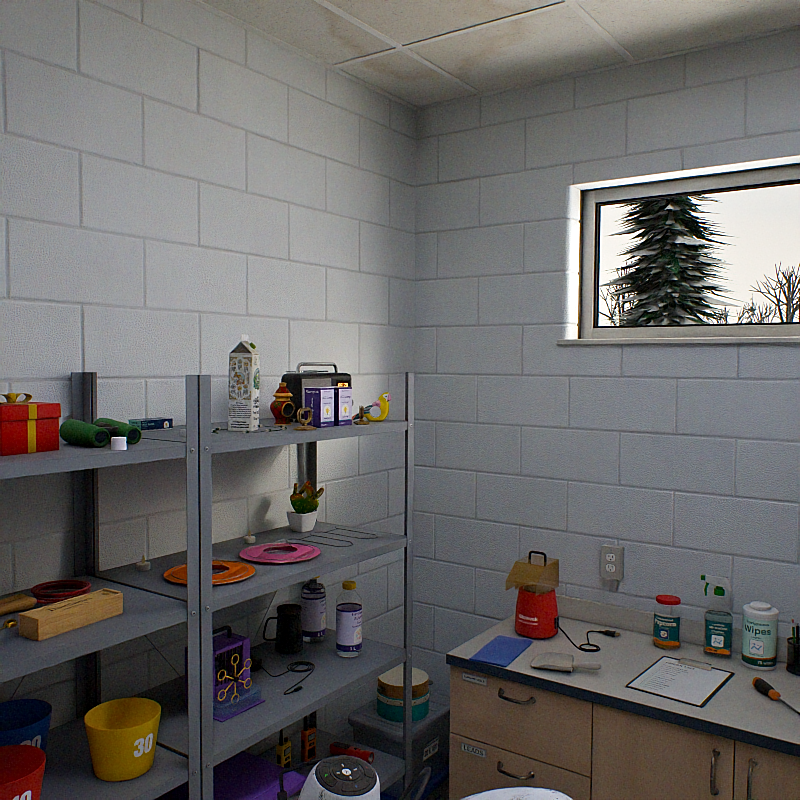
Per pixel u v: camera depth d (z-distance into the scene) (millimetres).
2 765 1659
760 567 2617
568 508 3003
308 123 2778
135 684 2258
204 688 1855
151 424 2120
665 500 2789
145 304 2244
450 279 3267
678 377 2749
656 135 2757
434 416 3335
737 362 2636
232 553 2326
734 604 2668
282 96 2666
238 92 2502
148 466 2269
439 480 3333
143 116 2216
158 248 2271
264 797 2164
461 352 3247
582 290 3071
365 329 3092
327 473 2931
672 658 2573
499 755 2538
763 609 2494
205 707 1860
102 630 1659
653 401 2800
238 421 2135
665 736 2225
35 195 1961
